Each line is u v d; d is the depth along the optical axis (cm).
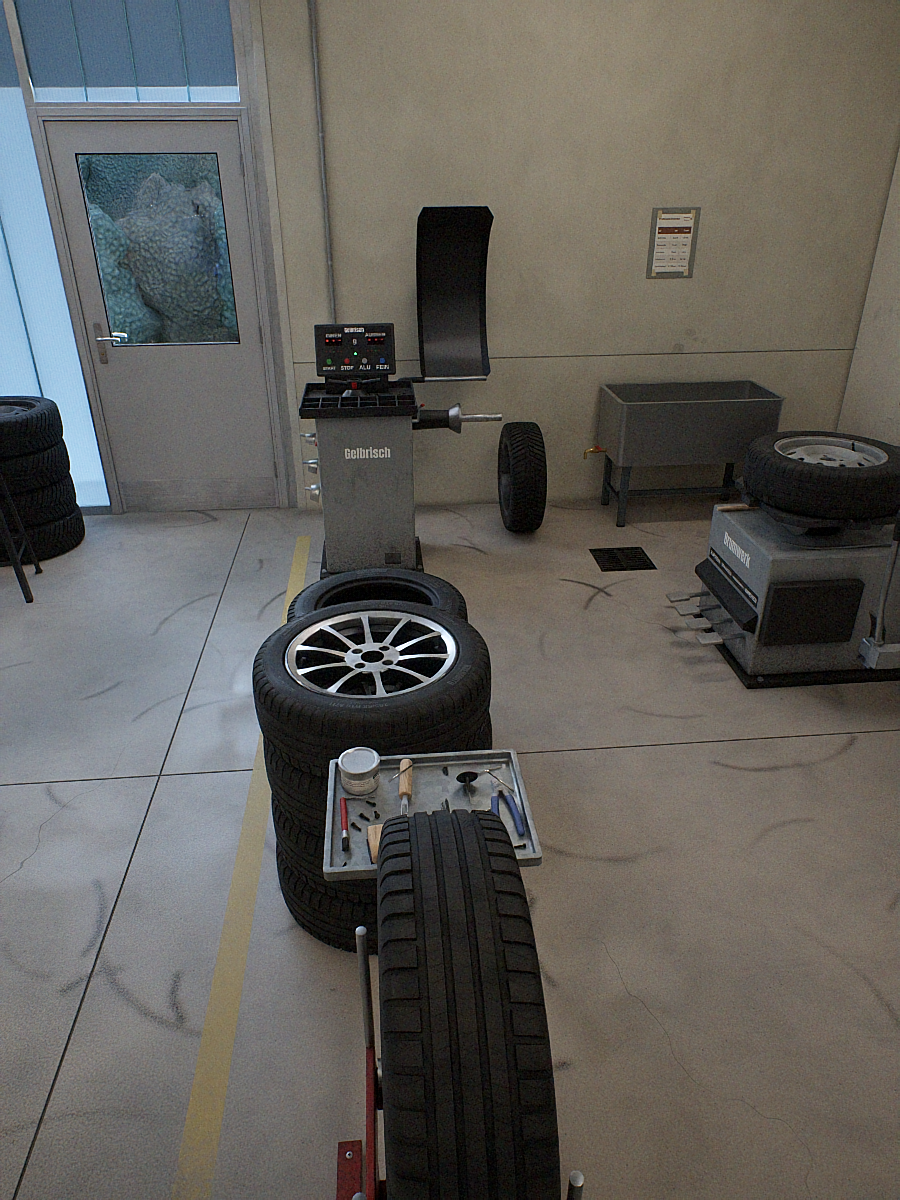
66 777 282.5
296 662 204.7
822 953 216.9
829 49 415.4
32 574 427.3
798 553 309.8
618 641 362.2
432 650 218.3
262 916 228.9
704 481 520.6
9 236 428.9
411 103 410.2
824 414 506.7
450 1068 83.5
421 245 429.9
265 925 226.2
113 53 396.4
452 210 405.1
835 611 314.0
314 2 386.2
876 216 455.0
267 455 494.1
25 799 272.6
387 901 95.6
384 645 212.6
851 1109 180.7
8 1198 166.1
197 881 240.4
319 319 454.3
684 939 221.1
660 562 435.4
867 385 478.1
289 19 389.8
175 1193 166.7
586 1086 185.7
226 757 291.7
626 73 412.4
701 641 329.9
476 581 416.5
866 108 429.4
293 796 198.6
